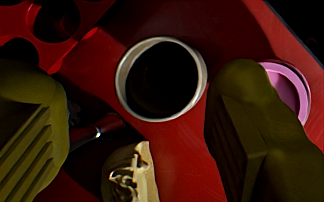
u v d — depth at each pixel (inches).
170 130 20.40
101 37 20.78
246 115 3.41
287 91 18.01
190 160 20.28
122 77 16.99
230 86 3.68
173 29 20.70
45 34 19.43
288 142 3.25
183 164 20.28
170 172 20.27
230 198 3.23
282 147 3.12
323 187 2.78
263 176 2.94
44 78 3.15
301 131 3.47
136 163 18.68
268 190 2.86
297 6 49.96
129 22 20.78
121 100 16.62
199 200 20.15
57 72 20.73
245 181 2.95
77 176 20.40
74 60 20.75
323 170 2.93
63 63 20.75
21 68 3.04
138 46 16.79
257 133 3.17
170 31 20.70
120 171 18.24
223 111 3.53
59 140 3.39
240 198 3.03
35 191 3.09
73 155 20.47
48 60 18.70
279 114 3.63
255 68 3.86
